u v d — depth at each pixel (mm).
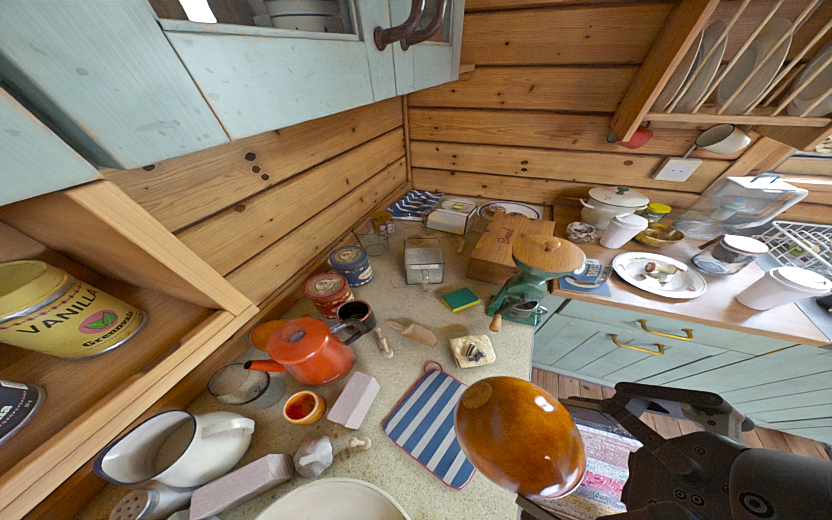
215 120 136
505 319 628
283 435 446
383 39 234
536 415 176
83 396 147
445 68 411
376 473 403
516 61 754
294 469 409
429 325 622
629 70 699
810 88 555
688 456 133
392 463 413
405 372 531
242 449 398
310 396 481
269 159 509
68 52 89
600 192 862
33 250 187
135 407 146
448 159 1064
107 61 97
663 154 828
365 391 426
